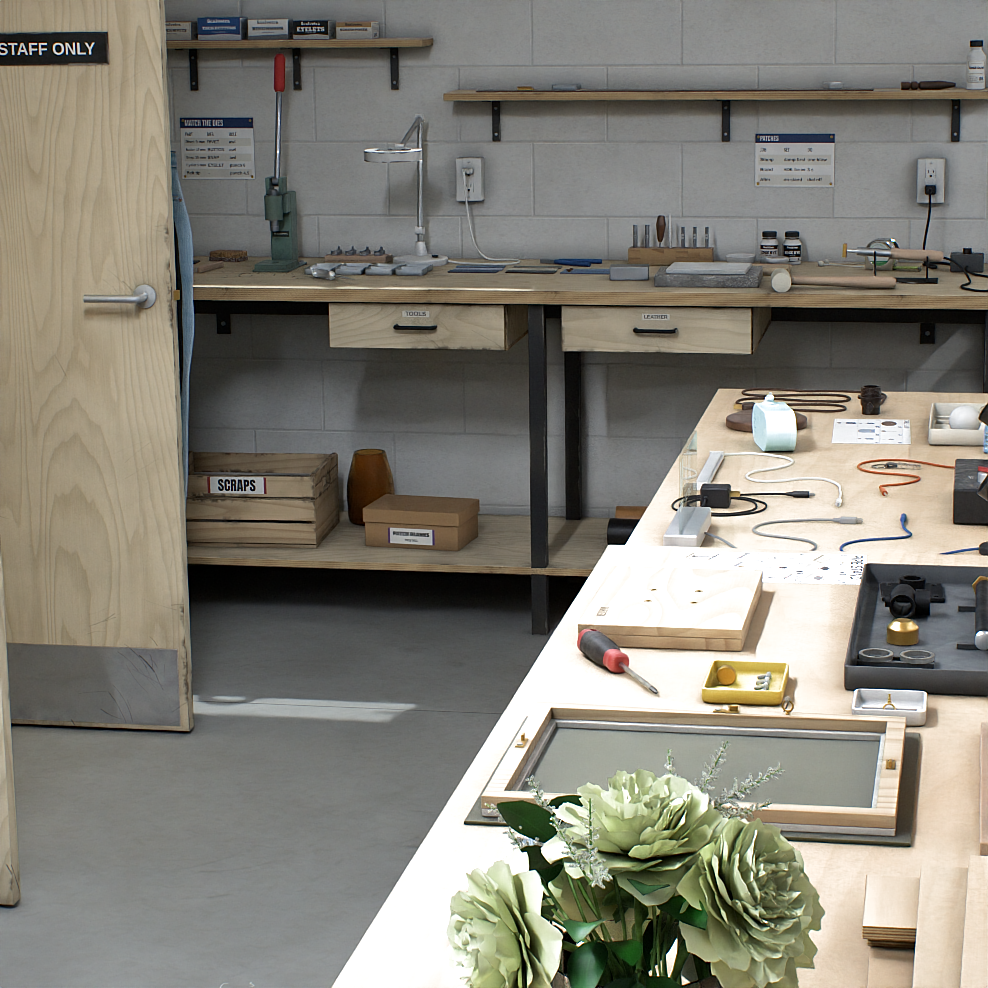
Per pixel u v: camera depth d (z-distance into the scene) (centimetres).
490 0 684.4
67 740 573.0
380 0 689.9
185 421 600.8
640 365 697.8
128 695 576.5
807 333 687.5
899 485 418.4
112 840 508.0
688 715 273.8
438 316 641.0
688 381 696.3
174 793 535.9
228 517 676.8
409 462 715.7
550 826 183.3
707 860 176.5
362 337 645.8
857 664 298.3
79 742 571.4
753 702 284.6
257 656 639.2
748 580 329.4
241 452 724.3
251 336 716.5
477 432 710.3
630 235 690.8
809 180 678.6
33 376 564.7
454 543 669.8
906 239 677.4
